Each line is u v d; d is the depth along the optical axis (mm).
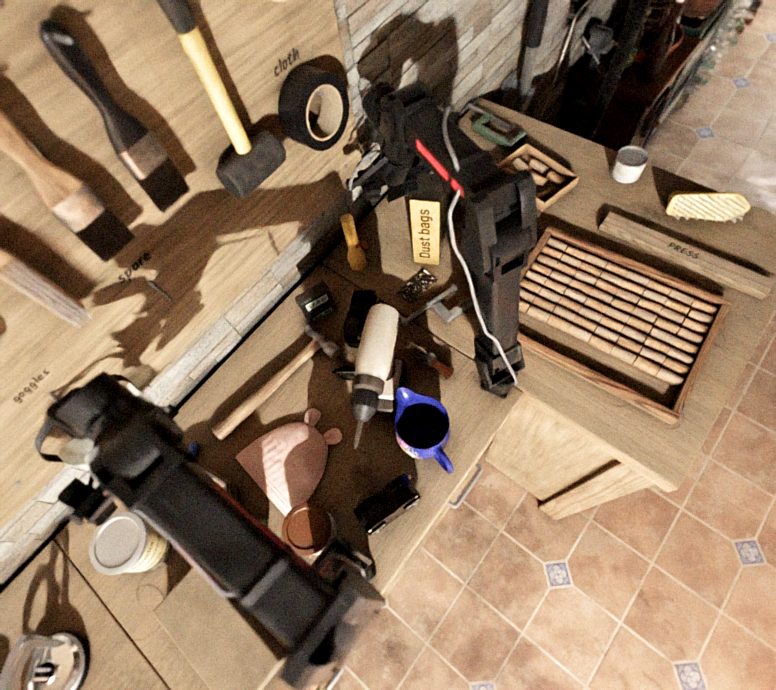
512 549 1566
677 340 880
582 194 1082
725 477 1586
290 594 375
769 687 1335
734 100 2331
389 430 889
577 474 1135
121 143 515
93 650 783
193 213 697
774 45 2469
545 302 948
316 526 760
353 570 469
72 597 824
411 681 1440
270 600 373
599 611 1462
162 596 807
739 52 2476
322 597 376
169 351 818
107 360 721
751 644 1382
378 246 1085
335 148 873
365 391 708
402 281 1034
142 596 811
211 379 982
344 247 1095
